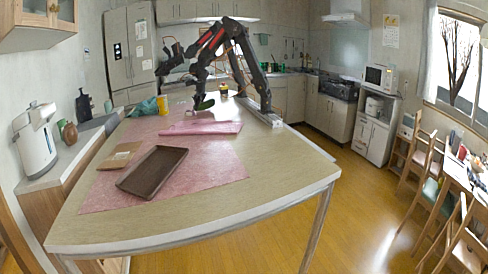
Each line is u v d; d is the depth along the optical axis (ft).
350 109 7.090
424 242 2.622
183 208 1.251
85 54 3.707
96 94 4.697
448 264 1.160
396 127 5.739
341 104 7.284
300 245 3.866
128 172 1.563
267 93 2.799
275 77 8.523
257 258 3.702
